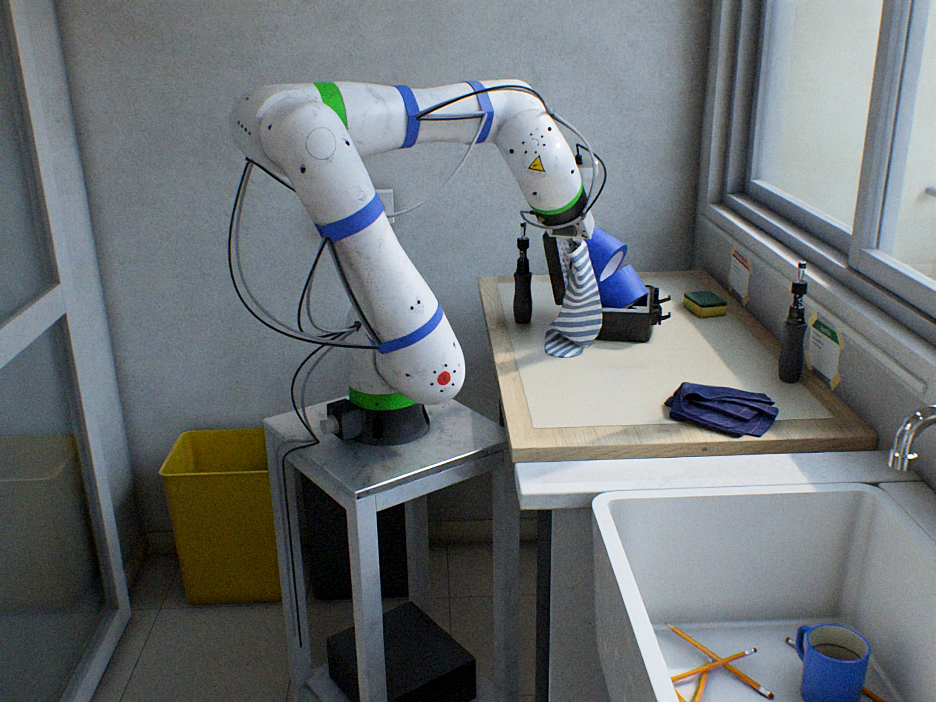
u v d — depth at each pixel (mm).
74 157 2357
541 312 2131
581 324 1884
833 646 1262
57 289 2091
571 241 1792
